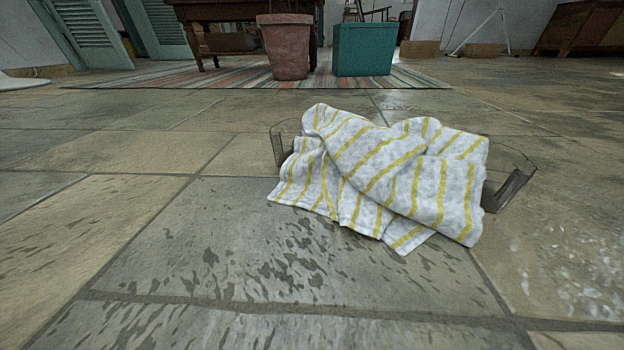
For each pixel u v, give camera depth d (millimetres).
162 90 1082
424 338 179
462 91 978
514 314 195
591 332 182
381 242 263
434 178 274
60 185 376
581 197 331
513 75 1352
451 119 650
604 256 243
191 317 194
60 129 622
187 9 1365
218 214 309
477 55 2568
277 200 328
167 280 225
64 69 1681
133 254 253
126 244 267
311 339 179
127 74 1616
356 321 190
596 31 2162
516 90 982
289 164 342
